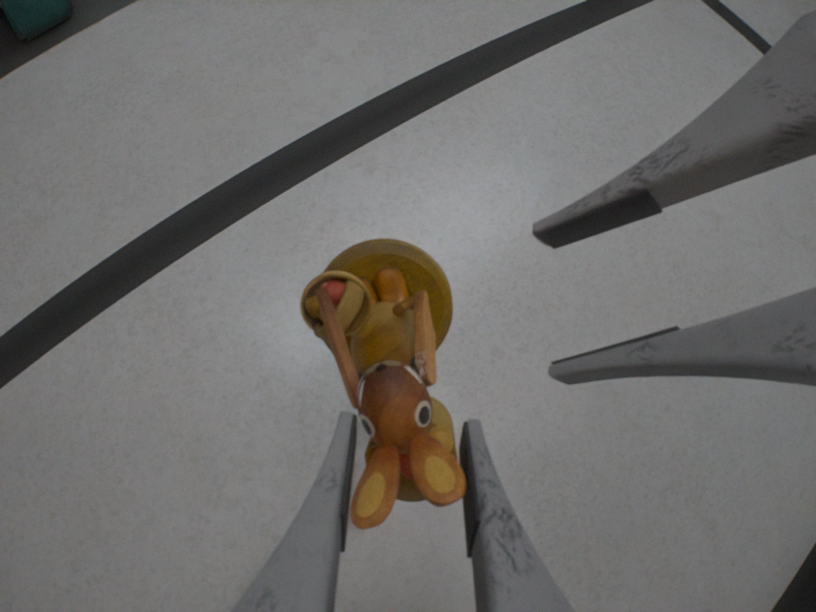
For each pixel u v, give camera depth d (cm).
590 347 39.3
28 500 30.8
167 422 34.2
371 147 44.0
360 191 42.3
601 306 40.7
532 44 51.0
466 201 42.9
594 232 17.1
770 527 35.1
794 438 38.1
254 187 41.5
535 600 10.3
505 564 11.2
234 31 48.0
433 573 32.4
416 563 32.6
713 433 37.7
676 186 14.8
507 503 12.9
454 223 42.0
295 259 39.6
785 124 12.2
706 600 32.7
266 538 32.2
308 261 39.6
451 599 31.9
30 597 28.3
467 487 14.0
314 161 42.9
